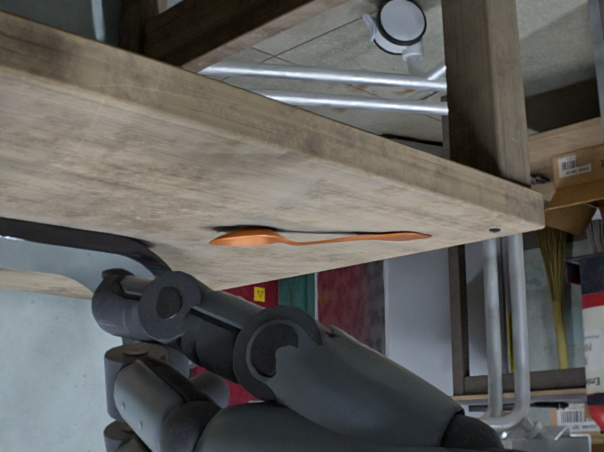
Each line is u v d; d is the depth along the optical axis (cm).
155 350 23.8
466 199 40.2
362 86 220.7
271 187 37.2
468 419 17.9
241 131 31.0
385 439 17.2
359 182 36.5
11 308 64.2
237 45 63.7
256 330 20.1
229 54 65.2
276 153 32.7
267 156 33.1
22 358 64.2
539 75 212.9
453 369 211.1
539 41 193.8
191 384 21.3
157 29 70.8
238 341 20.1
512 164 44.4
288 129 32.7
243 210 41.0
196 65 67.1
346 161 34.7
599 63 170.2
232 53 65.0
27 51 25.5
